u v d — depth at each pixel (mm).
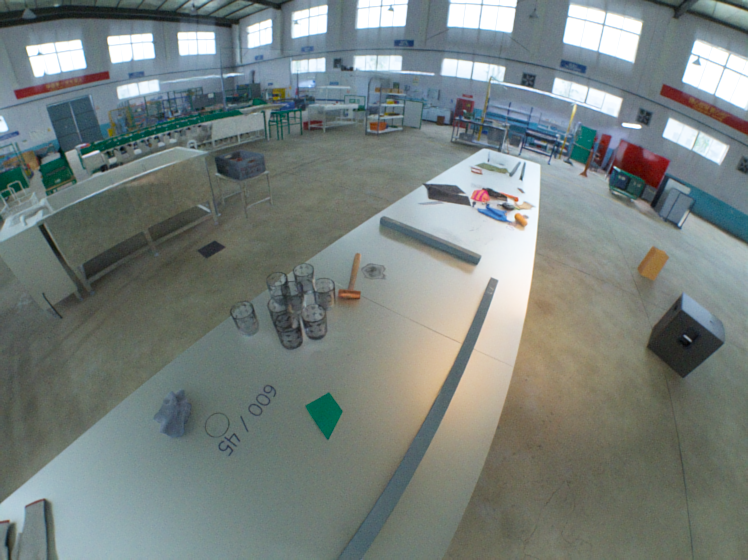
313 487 494
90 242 1664
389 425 640
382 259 1237
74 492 312
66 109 9570
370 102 13011
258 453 539
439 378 765
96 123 11851
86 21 7718
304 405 664
